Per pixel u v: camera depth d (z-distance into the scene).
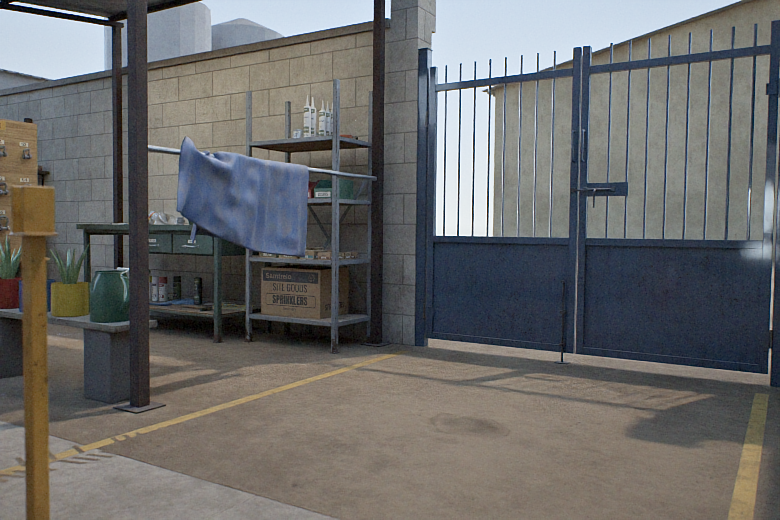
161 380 3.444
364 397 3.138
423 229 4.492
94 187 6.329
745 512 1.884
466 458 2.311
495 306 4.268
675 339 3.711
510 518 1.831
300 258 4.439
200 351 4.266
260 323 5.281
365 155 4.704
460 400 3.101
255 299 5.300
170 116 5.742
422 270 4.507
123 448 2.372
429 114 4.449
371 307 4.574
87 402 2.996
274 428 2.635
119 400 3.010
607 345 3.907
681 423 2.764
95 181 6.317
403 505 1.910
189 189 3.083
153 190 5.891
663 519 1.835
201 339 4.727
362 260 4.485
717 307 3.595
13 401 3.000
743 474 2.182
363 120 4.702
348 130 4.773
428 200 4.476
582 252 3.947
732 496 1.998
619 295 3.862
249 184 3.425
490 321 4.290
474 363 3.972
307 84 4.952
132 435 2.524
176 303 5.181
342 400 3.078
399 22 4.523
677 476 2.161
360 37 4.691
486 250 4.287
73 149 6.480
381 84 4.490
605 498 1.976
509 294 4.216
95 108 6.279
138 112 2.834
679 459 2.323
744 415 2.896
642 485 2.081
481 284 4.314
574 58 3.932
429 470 2.191
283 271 4.533
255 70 5.215
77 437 2.497
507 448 2.422
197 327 5.297
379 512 1.861
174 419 2.740
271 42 5.081
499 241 4.220
